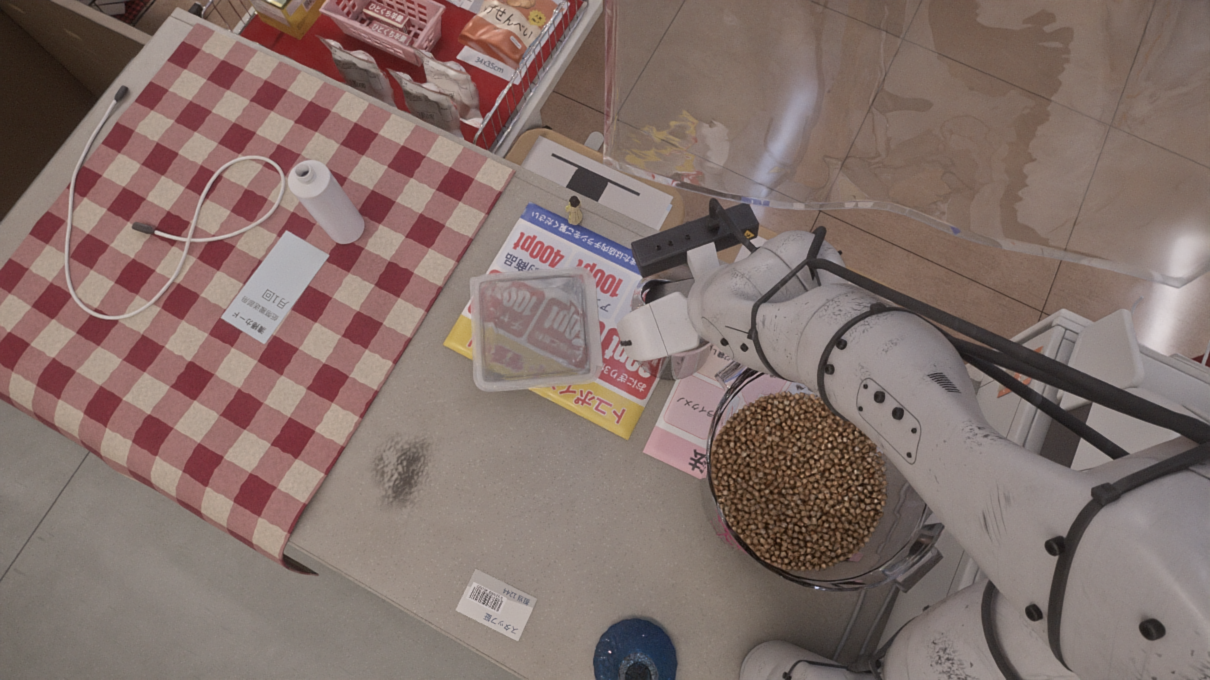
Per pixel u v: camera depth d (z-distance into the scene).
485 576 0.928
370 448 0.975
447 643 1.655
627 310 1.023
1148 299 1.864
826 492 0.793
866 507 0.794
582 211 1.067
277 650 1.655
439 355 1.010
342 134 1.104
